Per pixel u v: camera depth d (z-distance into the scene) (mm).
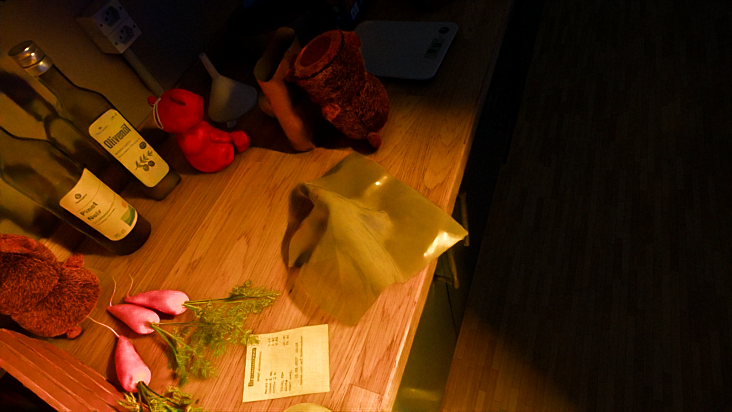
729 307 1211
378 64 762
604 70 1878
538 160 1680
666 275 1303
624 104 1737
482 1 831
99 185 588
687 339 1189
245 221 641
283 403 466
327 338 497
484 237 1540
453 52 758
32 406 475
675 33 1901
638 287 1303
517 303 1368
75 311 576
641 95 1742
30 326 558
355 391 454
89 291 596
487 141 1103
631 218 1440
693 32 1877
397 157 641
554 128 1755
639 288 1301
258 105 812
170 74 835
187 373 501
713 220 1367
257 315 540
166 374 522
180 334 552
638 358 1191
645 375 1163
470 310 1394
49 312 556
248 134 766
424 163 620
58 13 637
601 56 1934
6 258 503
